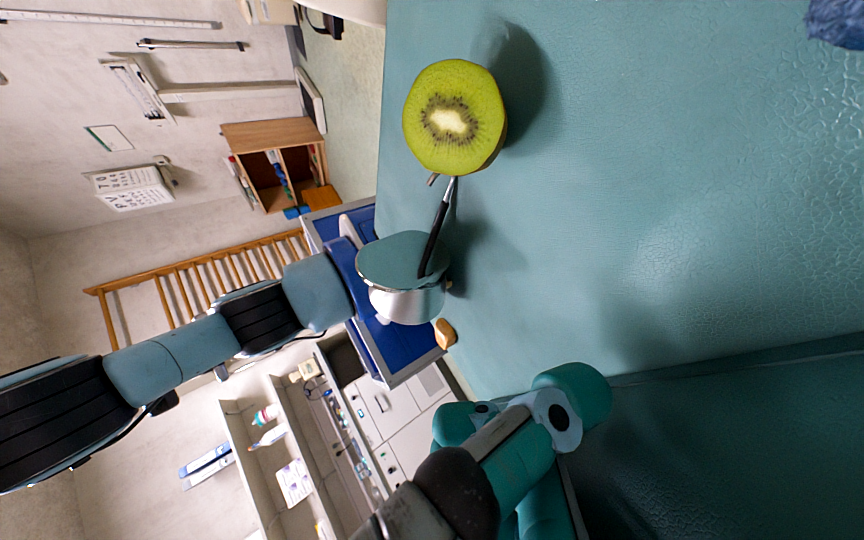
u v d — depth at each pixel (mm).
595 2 94
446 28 150
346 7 529
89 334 2124
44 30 1508
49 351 2013
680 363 120
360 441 1857
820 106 67
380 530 59
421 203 258
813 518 57
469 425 128
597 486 108
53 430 268
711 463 78
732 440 76
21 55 1534
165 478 1899
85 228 2443
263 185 3086
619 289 129
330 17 735
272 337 463
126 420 317
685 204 96
